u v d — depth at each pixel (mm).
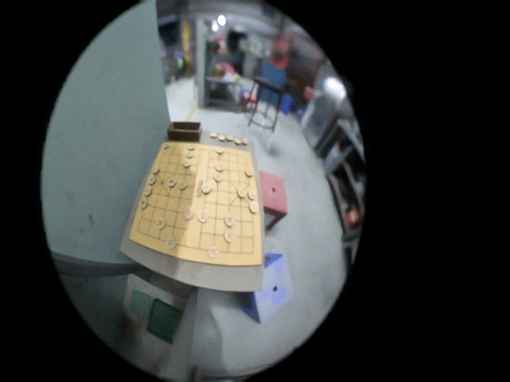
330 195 815
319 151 1080
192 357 263
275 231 681
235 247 265
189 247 266
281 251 602
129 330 173
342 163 630
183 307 264
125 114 238
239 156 428
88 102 106
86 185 148
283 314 361
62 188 81
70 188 103
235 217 306
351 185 542
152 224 291
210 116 1442
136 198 340
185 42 2240
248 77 3883
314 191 850
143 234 275
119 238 274
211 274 239
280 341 240
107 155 206
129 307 229
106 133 187
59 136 59
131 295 258
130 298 250
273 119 1603
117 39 90
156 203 324
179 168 392
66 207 91
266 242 648
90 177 159
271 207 519
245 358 230
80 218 129
